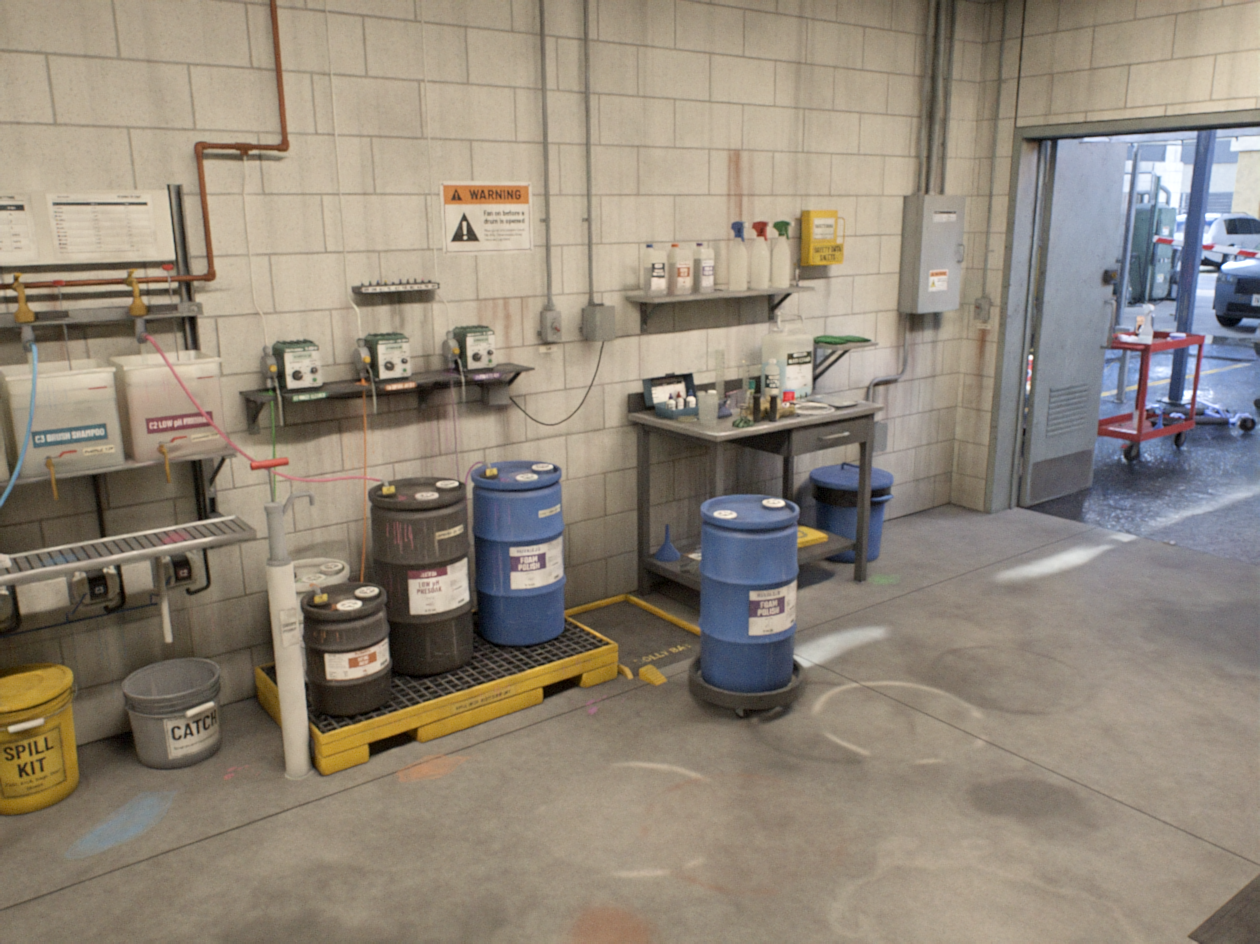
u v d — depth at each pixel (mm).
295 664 3213
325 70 3572
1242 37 4629
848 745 3473
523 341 4262
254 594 3778
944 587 4912
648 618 4564
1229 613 4567
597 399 4548
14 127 3061
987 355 5930
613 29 4235
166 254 3336
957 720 3635
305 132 3571
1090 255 6078
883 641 4305
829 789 3210
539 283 4255
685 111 4536
